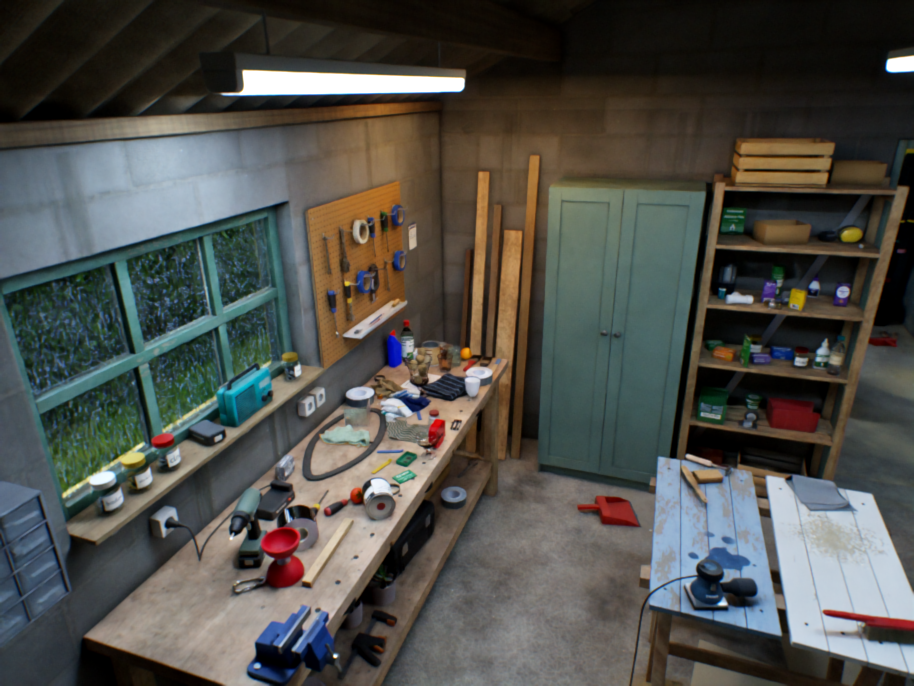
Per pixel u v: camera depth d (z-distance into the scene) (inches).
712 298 137.23
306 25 71.87
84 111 63.09
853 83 123.10
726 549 91.96
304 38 73.36
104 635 71.50
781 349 140.02
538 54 119.35
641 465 150.37
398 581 113.36
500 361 140.94
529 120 146.21
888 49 119.51
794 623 79.41
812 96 126.04
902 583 85.64
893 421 184.07
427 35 70.10
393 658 101.63
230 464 92.57
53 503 66.02
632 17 131.70
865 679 87.58
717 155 135.47
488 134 150.63
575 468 156.64
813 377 131.63
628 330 139.40
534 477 159.57
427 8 69.38
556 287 141.21
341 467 101.31
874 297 122.39
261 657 67.32
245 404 90.48
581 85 139.70
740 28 126.05
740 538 94.15
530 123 146.37
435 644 112.20
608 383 145.30
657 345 138.37
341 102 111.33
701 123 134.33
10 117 57.33
